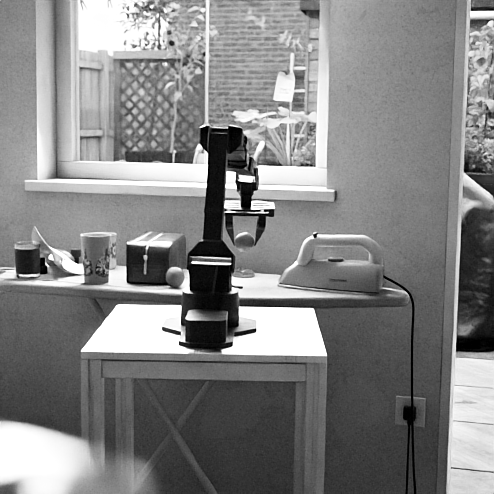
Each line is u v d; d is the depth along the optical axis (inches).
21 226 116.41
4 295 118.12
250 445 111.96
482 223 221.17
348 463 109.09
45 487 3.68
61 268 102.33
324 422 72.99
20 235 116.59
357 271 94.48
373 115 103.77
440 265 103.77
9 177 116.06
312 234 107.08
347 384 108.04
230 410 112.10
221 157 82.04
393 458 107.65
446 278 103.77
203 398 103.86
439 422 105.81
